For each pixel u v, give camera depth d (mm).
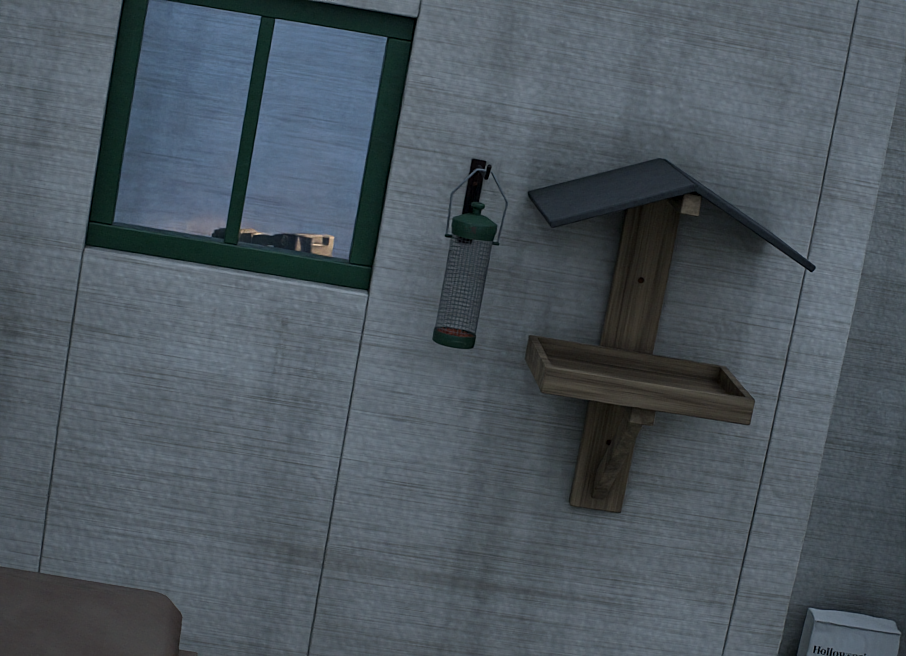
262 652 3727
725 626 3787
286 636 3725
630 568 3750
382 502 3690
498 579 3735
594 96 3578
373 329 3627
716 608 3779
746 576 3771
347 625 3730
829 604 5592
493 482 3698
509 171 3592
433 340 3522
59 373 3599
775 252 3657
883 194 5381
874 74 3608
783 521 3756
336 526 3692
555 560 3736
